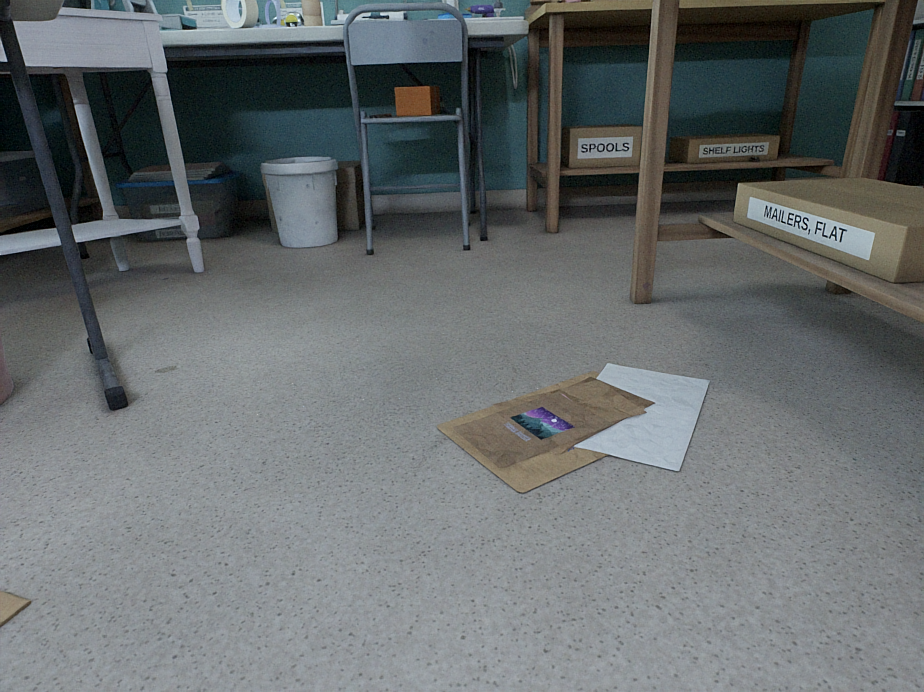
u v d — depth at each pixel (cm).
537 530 76.2
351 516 80.0
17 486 89.0
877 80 139.2
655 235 149.2
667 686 55.6
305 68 267.3
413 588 67.8
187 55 200.2
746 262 189.9
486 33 197.2
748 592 65.7
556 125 224.5
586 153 252.6
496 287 173.9
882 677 55.8
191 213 193.2
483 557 72.0
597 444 93.8
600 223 254.4
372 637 61.8
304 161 240.0
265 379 120.8
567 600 65.5
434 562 71.5
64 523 80.6
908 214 99.1
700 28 261.2
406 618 63.9
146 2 218.7
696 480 84.8
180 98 269.3
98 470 92.2
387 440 97.6
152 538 77.2
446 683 56.7
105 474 91.2
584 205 296.2
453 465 90.3
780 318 143.0
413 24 189.1
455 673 57.6
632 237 227.9
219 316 158.1
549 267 192.2
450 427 100.3
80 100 184.4
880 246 96.3
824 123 288.3
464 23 191.5
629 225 248.6
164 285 187.6
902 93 273.6
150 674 58.6
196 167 247.9
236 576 70.5
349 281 184.8
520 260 201.6
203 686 57.2
